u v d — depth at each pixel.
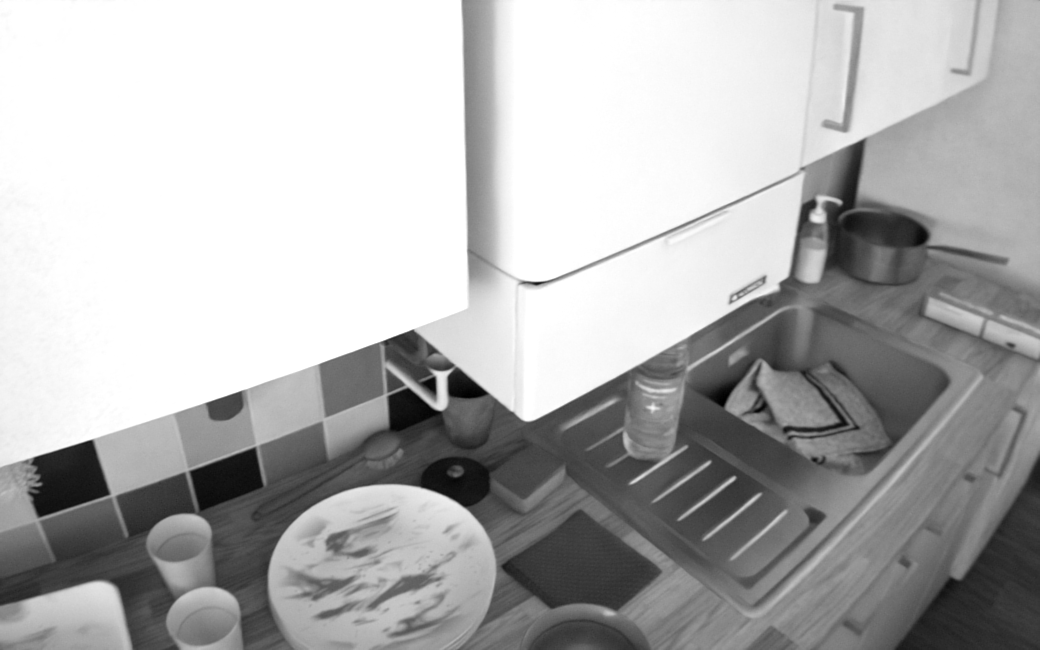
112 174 0.426
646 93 0.618
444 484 0.948
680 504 0.893
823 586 0.726
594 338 0.662
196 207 0.460
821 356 1.290
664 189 0.664
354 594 0.762
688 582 0.766
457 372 1.064
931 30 1.020
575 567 0.802
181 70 0.434
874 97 0.944
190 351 0.480
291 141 0.485
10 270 0.404
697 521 0.861
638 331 0.699
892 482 0.859
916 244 1.423
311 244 0.512
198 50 0.437
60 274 0.421
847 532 0.795
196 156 0.452
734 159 0.718
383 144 0.524
